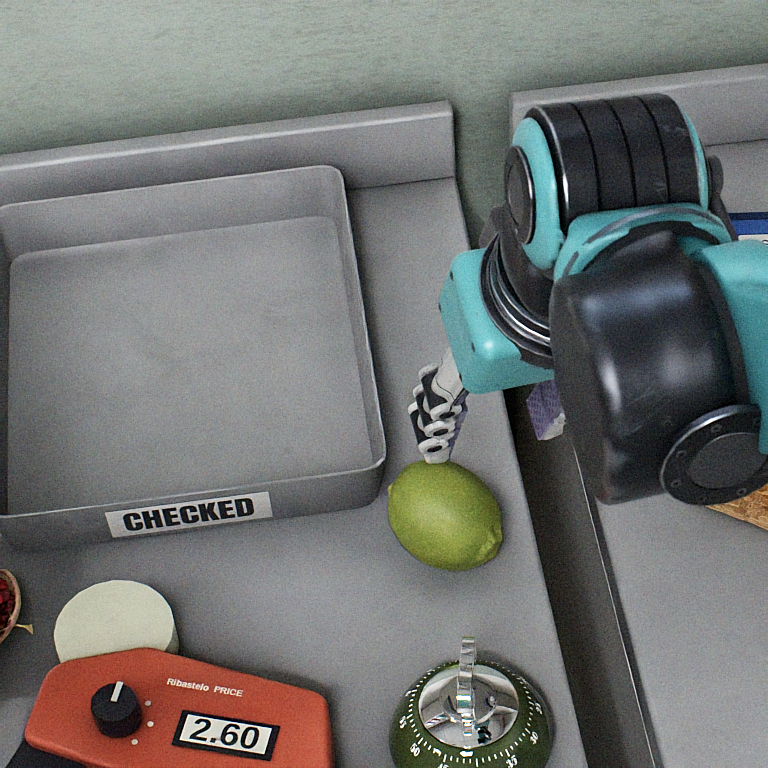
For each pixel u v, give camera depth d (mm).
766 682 1107
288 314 1303
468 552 1127
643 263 698
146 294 1313
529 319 829
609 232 722
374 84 1374
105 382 1255
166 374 1262
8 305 1295
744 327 671
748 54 1425
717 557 1171
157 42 1311
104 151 1330
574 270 727
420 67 1372
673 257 700
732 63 1427
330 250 1347
